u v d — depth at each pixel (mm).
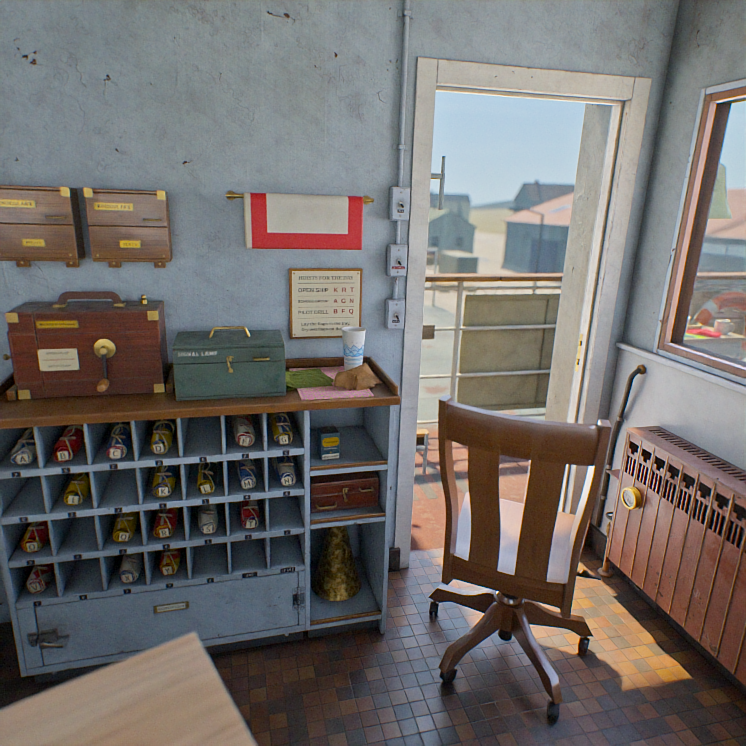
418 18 1897
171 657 1035
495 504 1691
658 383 2263
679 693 1928
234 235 1950
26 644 1797
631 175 2246
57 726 899
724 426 1973
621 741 1748
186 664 1020
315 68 1863
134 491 1833
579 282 2647
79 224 1785
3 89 1677
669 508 2044
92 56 1706
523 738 1744
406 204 2026
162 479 1791
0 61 1657
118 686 972
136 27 1713
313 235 1940
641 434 2179
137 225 1755
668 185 2180
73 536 1839
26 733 886
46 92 1704
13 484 1773
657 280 2254
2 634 2091
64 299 1752
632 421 2419
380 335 2188
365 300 2133
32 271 1831
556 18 2008
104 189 1706
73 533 1855
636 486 2205
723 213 2305
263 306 2045
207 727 902
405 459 2367
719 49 1942
